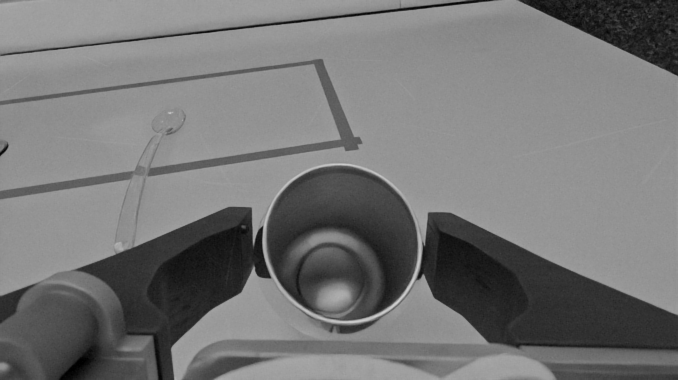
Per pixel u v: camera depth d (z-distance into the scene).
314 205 0.197
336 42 0.724
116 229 0.367
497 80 0.568
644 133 0.444
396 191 0.137
